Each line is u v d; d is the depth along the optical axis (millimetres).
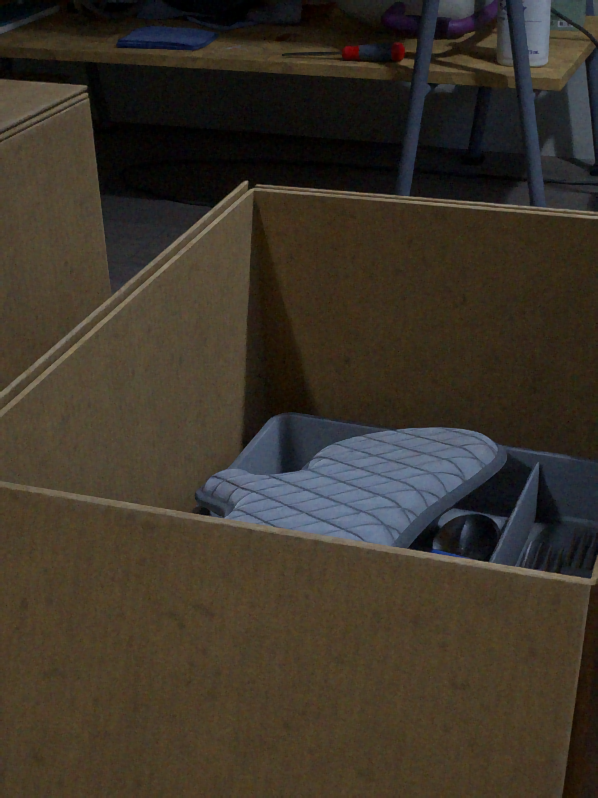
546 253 910
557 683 532
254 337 1003
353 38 2296
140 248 2294
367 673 556
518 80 2004
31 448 711
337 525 701
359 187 2522
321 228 959
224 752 575
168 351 860
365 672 556
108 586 594
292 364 1020
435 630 548
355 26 2375
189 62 2239
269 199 962
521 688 536
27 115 911
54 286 971
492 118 2651
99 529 596
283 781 566
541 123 2618
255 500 775
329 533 687
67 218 972
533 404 965
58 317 982
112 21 2495
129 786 589
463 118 2673
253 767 571
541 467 932
